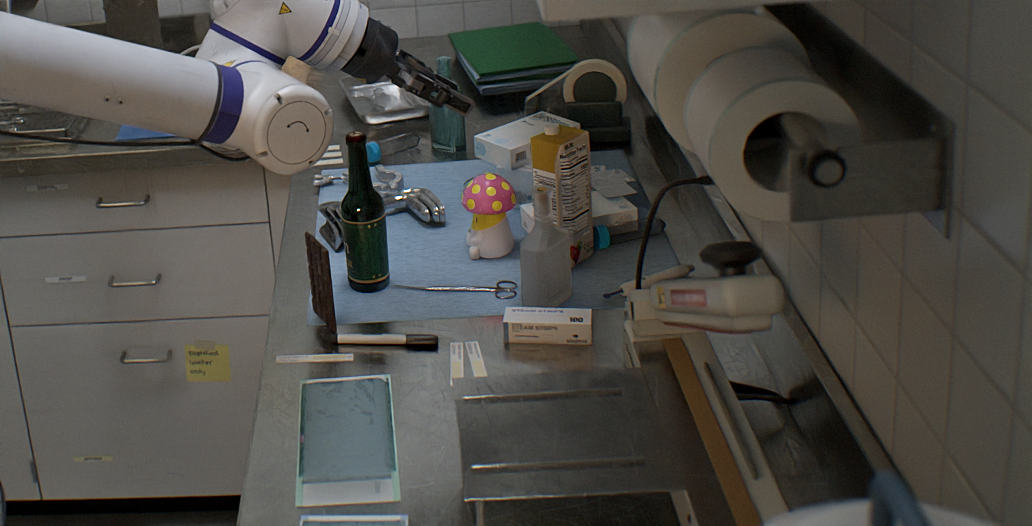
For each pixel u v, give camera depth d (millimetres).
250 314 2520
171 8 2971
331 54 1526
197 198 2464
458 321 1673
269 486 1374
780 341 1415
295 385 1567
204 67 1364
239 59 1480
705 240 1765
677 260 1762
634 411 1312
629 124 2196
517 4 2891
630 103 2295
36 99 1282
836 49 1219
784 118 1072
